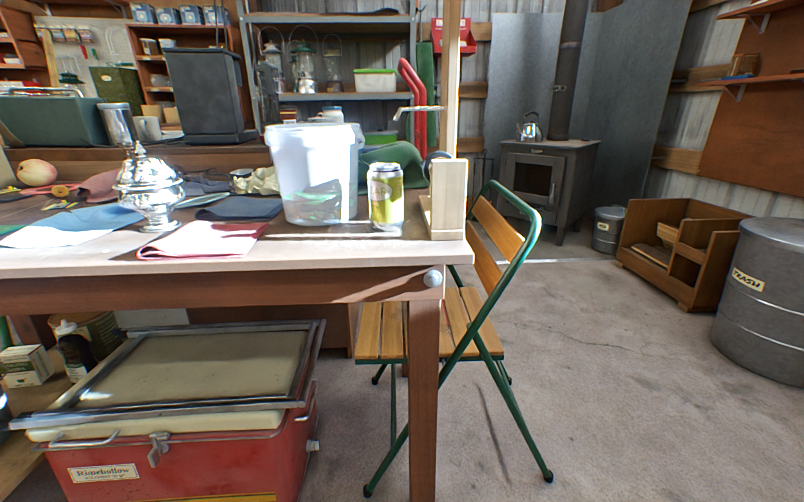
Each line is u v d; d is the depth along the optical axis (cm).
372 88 260.7
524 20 286.0
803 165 165.4
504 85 302.7
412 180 102.7
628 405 126.0
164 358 98.8
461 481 101.0
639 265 213.4
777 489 100.2
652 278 203.3
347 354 153.3
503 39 290.0
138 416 79.7
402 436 89.8
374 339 92.3
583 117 315.6
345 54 304.5
